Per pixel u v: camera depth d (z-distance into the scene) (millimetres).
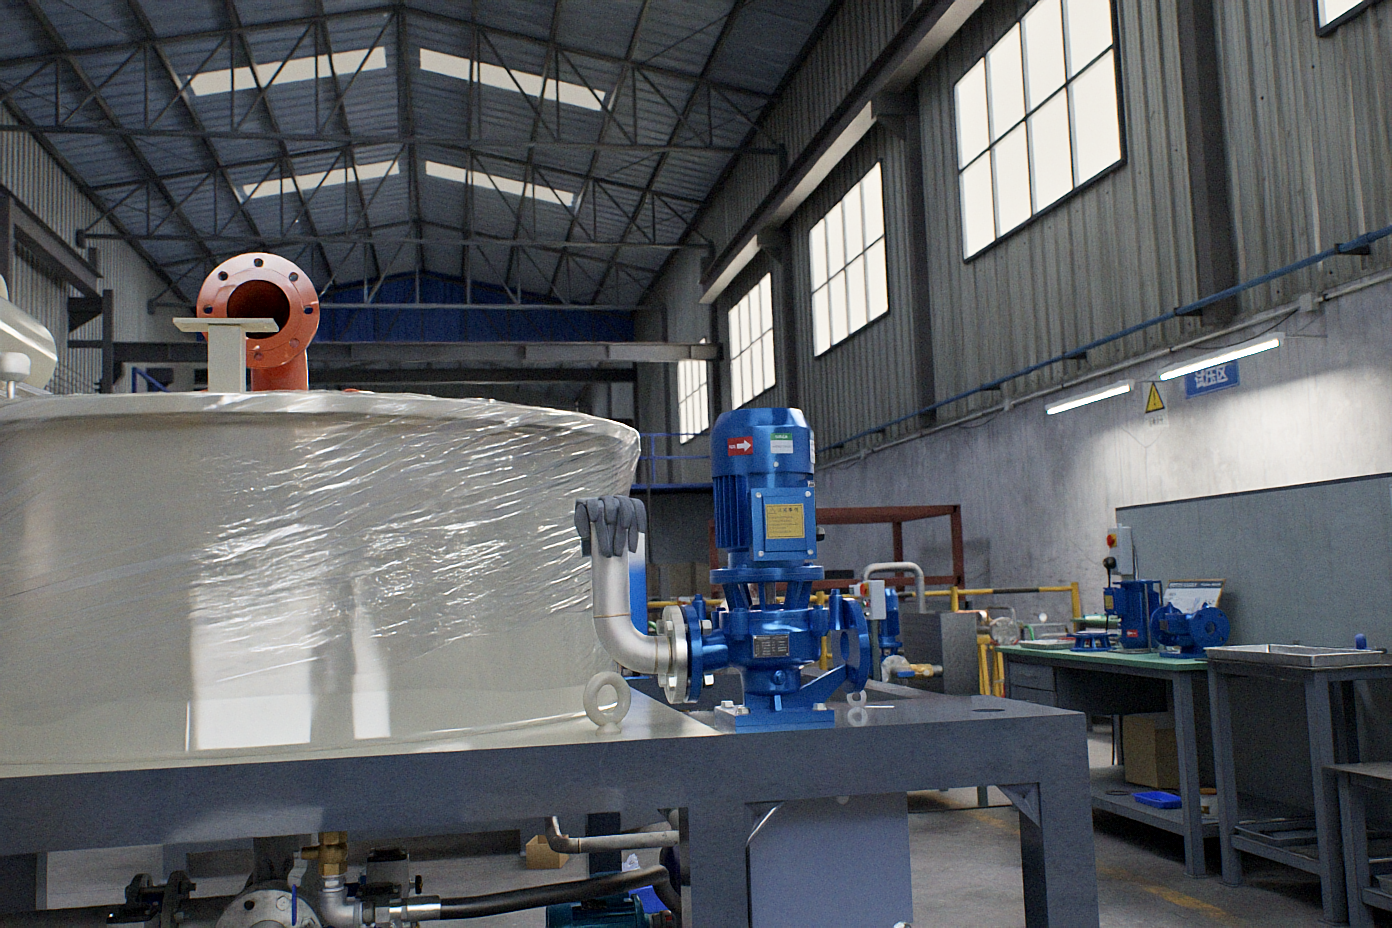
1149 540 6121
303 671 1969
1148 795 5247
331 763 1859
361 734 1995
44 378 2926
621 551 2105
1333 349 7299
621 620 2116
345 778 1860
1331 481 4862
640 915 3142
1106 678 5761
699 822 1952
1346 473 7211
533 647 2223
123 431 1960
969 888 4608
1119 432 9635
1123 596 5373
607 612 2113
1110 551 6355
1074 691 5725
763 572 2103
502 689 2157
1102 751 7979
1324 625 4907
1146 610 5332
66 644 1936
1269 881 4552
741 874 1956
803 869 2118
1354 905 3882
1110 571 6295
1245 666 4401
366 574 2024
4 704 1952
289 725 1954
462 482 2138
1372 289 6985
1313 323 7463
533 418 2201
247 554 1962
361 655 2007
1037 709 2173
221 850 5250
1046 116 10815
